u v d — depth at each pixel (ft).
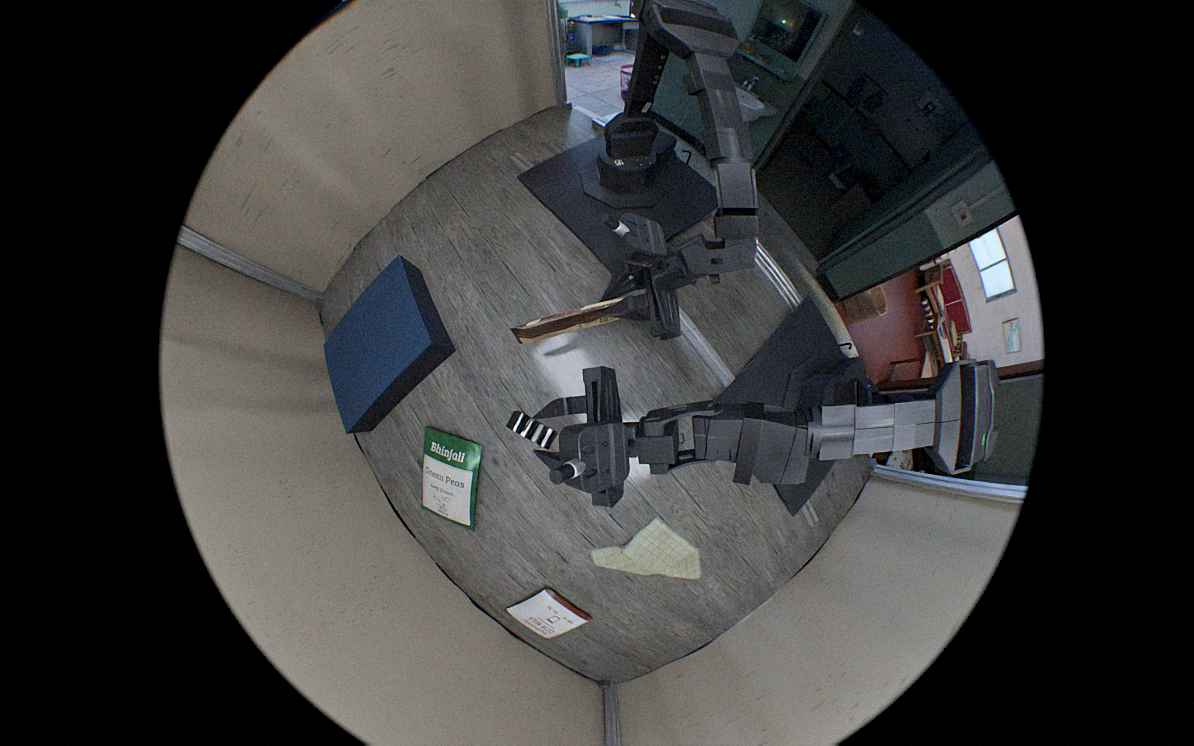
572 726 0.536
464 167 1.777
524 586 1.386
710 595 1.383
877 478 1.371
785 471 0.558
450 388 1.547
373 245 1.681
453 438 1.432
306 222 0.945
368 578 0.748
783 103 2.333
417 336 1.276
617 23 4.422
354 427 1.228
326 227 1.201
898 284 5.156
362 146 0.918
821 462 1.397
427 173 1.743
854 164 5.477
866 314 4.175
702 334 1.509
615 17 3.927
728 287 1.652
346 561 0.695
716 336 1.610
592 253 1.662
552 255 1.658
